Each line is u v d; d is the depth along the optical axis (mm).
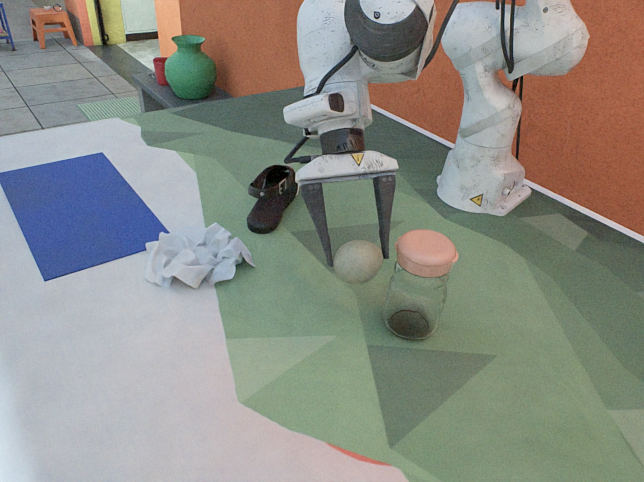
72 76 4179
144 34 5205
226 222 978
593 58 1183
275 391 660
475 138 1000
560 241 999
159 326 742
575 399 681
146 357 693
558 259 947
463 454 603
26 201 987
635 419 660
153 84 2787
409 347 739
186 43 2473
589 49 1184
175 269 791
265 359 703
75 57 4603
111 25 4953
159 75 2745
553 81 1277
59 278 814
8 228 916
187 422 614
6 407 615
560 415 658
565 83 1254
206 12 2670
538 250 968
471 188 1050
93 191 1033
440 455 600
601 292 874
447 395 673
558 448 618
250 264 875
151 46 5054
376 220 1019
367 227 995
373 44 567
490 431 631
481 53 914
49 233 906
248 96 1558
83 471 556
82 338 713
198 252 869
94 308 763
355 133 663
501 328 785
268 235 951
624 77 1142
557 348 757
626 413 667
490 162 1017
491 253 949
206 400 642
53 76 4150
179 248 895
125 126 1316
